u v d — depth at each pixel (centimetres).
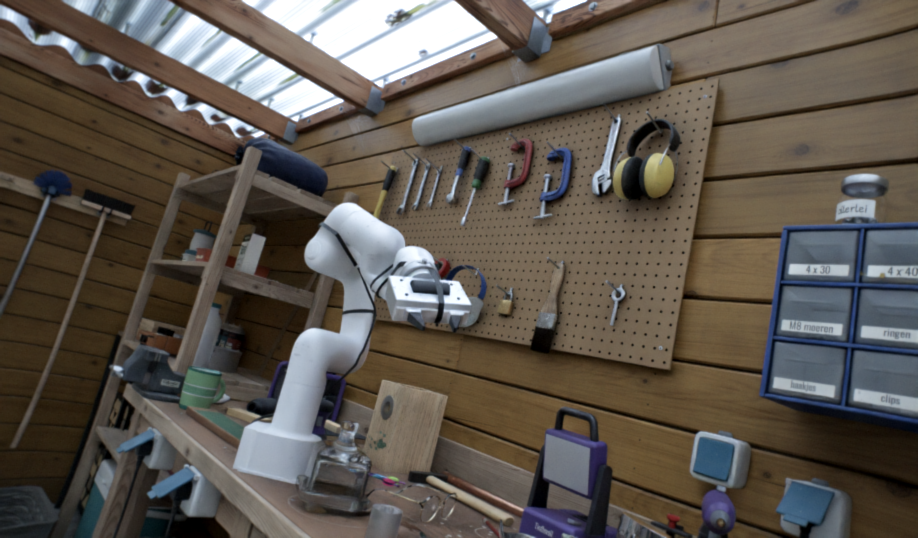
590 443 99.5
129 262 314.7
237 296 283.9
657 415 112.1
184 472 110.9
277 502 90.6
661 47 132.1
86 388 301.1
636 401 116.2
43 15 229.9
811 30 113.0
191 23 237.1
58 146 290.9
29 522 234.7
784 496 84.4
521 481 127.9
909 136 94.8
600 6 156.3
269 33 209.5
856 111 102.1
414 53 212.1
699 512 101.1
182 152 332.4
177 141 331.2
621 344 119.9
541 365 136.5
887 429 85.0
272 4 209.8
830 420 90.7
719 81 125.1
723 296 109.9
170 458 133.6
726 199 115.5
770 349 85.1
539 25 172.8
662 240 120.5
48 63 286.3
